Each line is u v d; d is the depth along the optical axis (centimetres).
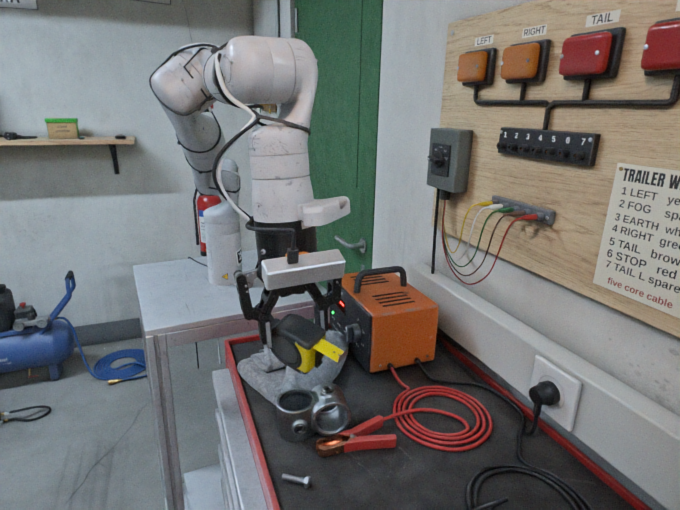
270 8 222.4
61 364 253.9
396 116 116.5
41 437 205.2
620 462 60.6
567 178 67.2
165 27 247.0
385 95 121.0
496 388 84.0
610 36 56.7
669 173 53.6
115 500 173.5
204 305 109.5
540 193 72.2
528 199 74.7
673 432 54.0
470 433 72.0
